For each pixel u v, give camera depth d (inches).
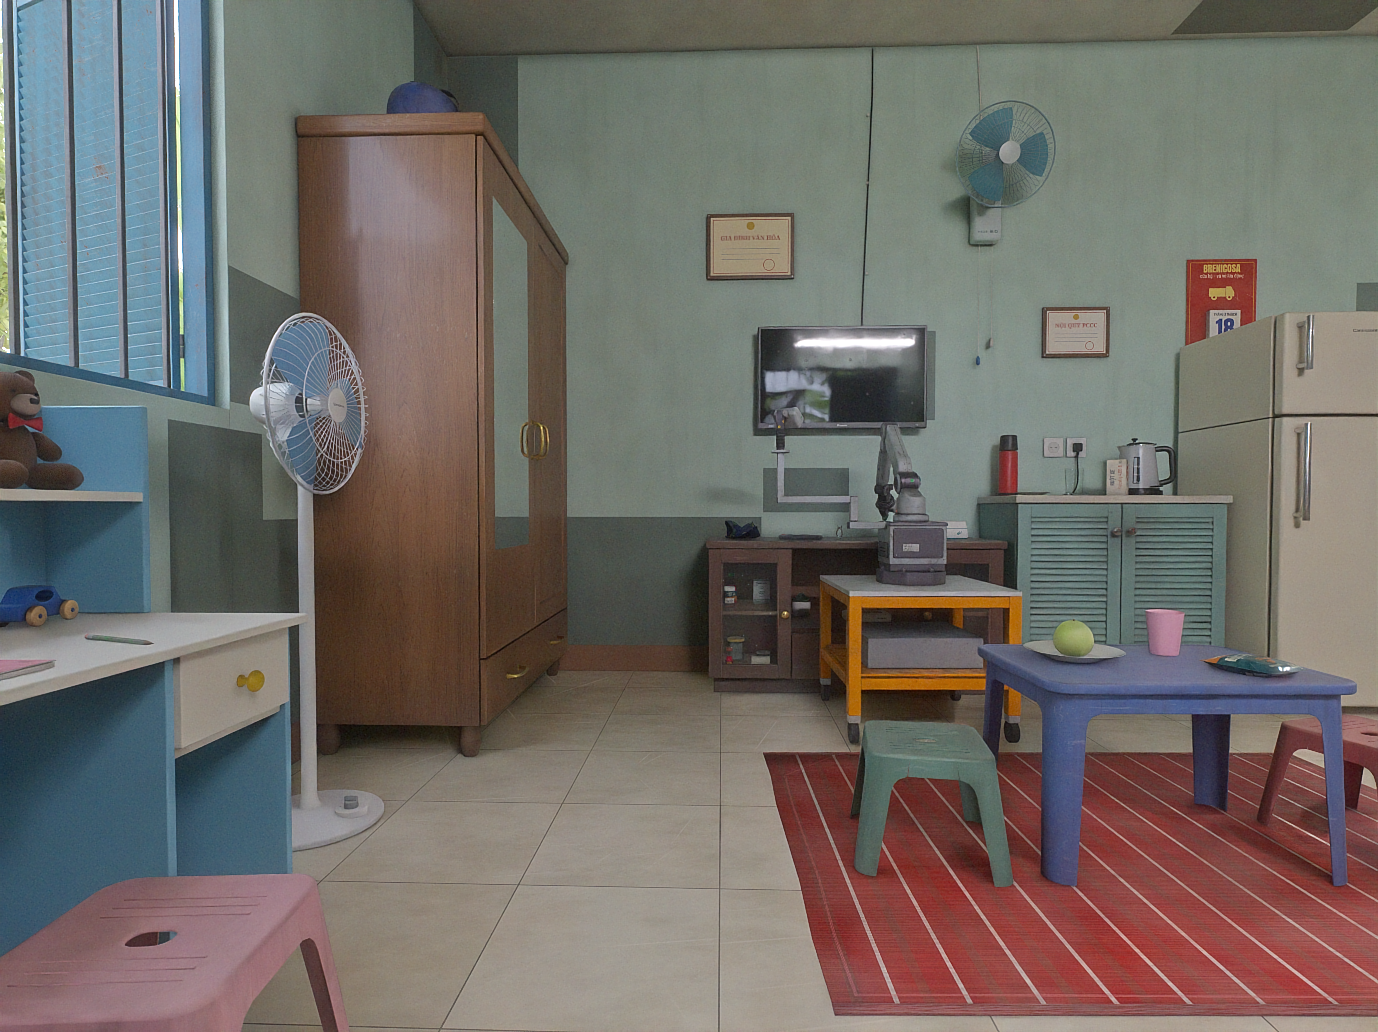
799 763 83.53
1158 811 70.32
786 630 113.69
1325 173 124.96
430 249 83.95
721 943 49.20
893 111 127.39
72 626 45.45
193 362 71.67
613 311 130.09
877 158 127.70
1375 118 124.43
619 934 50.24
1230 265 125.71
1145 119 125.85
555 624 120.31
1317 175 125.02
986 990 44.19
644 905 53.91
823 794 74.48
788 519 129.87
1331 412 101.31
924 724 66.79
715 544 113.37
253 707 46.55
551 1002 43.32
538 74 129.52
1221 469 114.11
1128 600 111.62
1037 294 127.27
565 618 127.99
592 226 129.85
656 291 129.71
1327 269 125.35
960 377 128.12
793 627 114.90
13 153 52.14
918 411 125.22
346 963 47.03
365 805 68.48
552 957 47.66
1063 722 56.78
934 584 96.80
